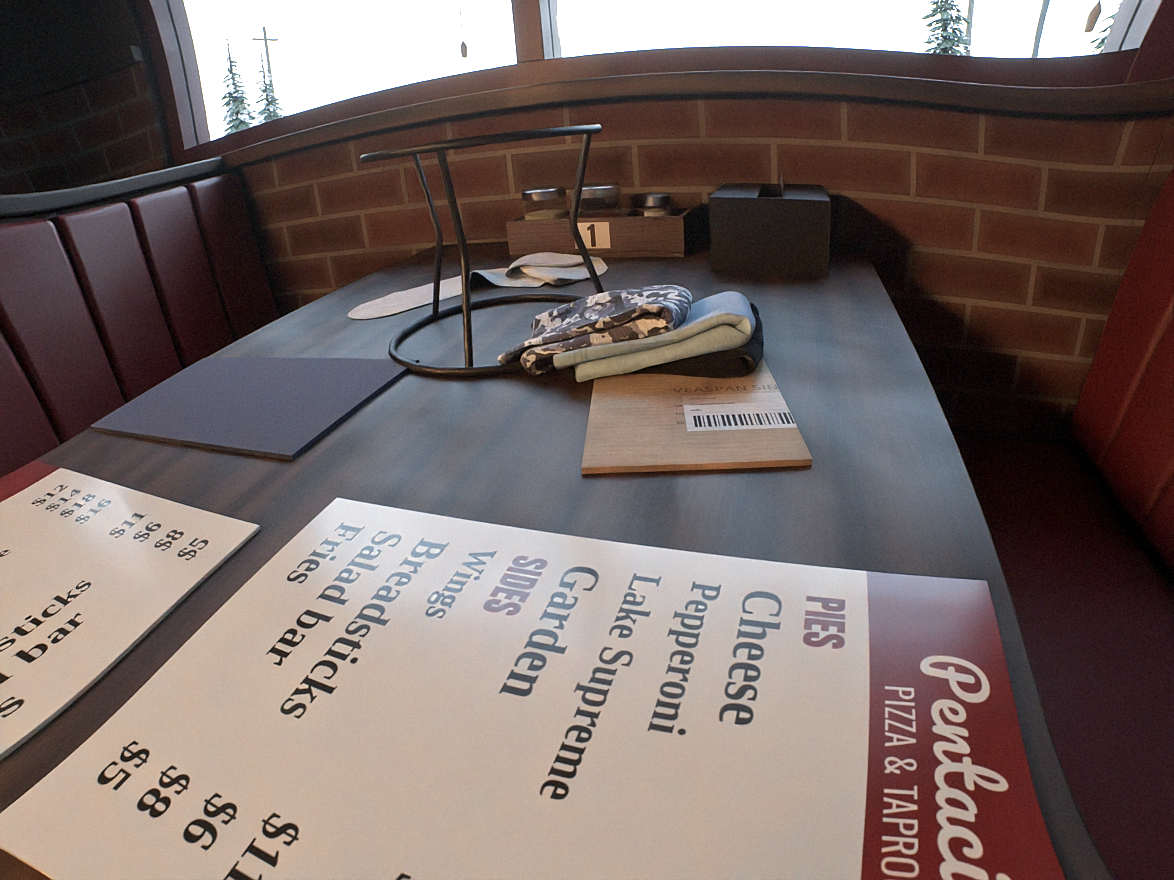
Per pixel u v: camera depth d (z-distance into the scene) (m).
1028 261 0.765
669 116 0.845
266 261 1.194
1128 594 0.543
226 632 0.237
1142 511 0.603
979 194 0.749
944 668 0.192
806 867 0.138
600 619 0.237
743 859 0.144
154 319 0.924
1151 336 0.629
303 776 0.174
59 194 0.751
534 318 0.601
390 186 1.031
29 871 0.145
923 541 0.260
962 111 0.702
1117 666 0.467
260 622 0.243
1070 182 0.689
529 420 0.403
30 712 0.191
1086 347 0.786
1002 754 0.156
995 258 0.784
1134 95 0.595
